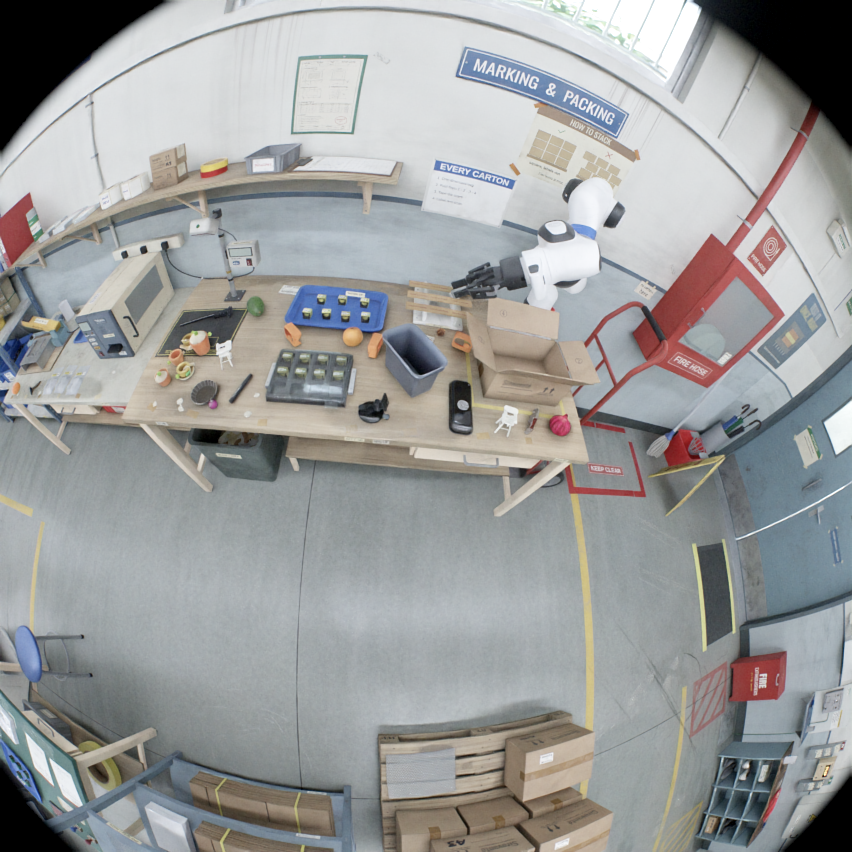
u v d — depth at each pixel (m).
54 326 0.743
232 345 0.986
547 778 0.896
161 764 0.640
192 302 1.045
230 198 0.828
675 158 0.585
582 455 1.082
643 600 1.730
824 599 0.967
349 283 1.239
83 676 0.746
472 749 1.103
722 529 2.182
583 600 1.663
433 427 0.999
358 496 1.680
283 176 0.634
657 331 0.978
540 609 1.599
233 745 0.962
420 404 1.027
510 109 0.600
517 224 1.030
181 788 0.656
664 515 2.071
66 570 1.014
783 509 1.637
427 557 1.614
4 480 0.951
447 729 1.235
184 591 1.248
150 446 1.505
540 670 1.445
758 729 1.015
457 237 1.105
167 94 0.294
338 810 0.845
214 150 0.616
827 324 0.859
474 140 0.726
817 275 0.613
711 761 1.137
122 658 0.961
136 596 1.145
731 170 0.495
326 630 1.355
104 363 0.884
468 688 1.351
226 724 1.008
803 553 1.329
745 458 2.145
